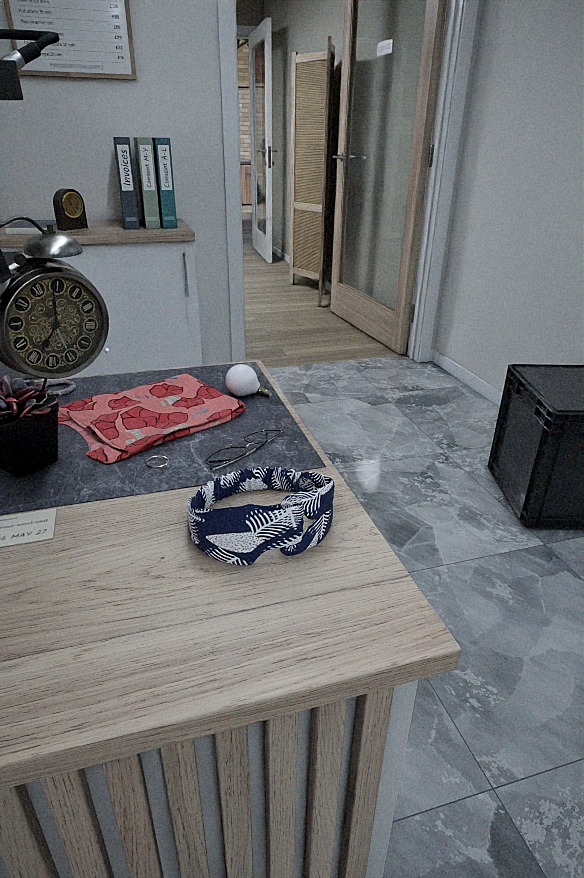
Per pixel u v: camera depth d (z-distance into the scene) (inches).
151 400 33.78
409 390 110.08
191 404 33.05
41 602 19.63
